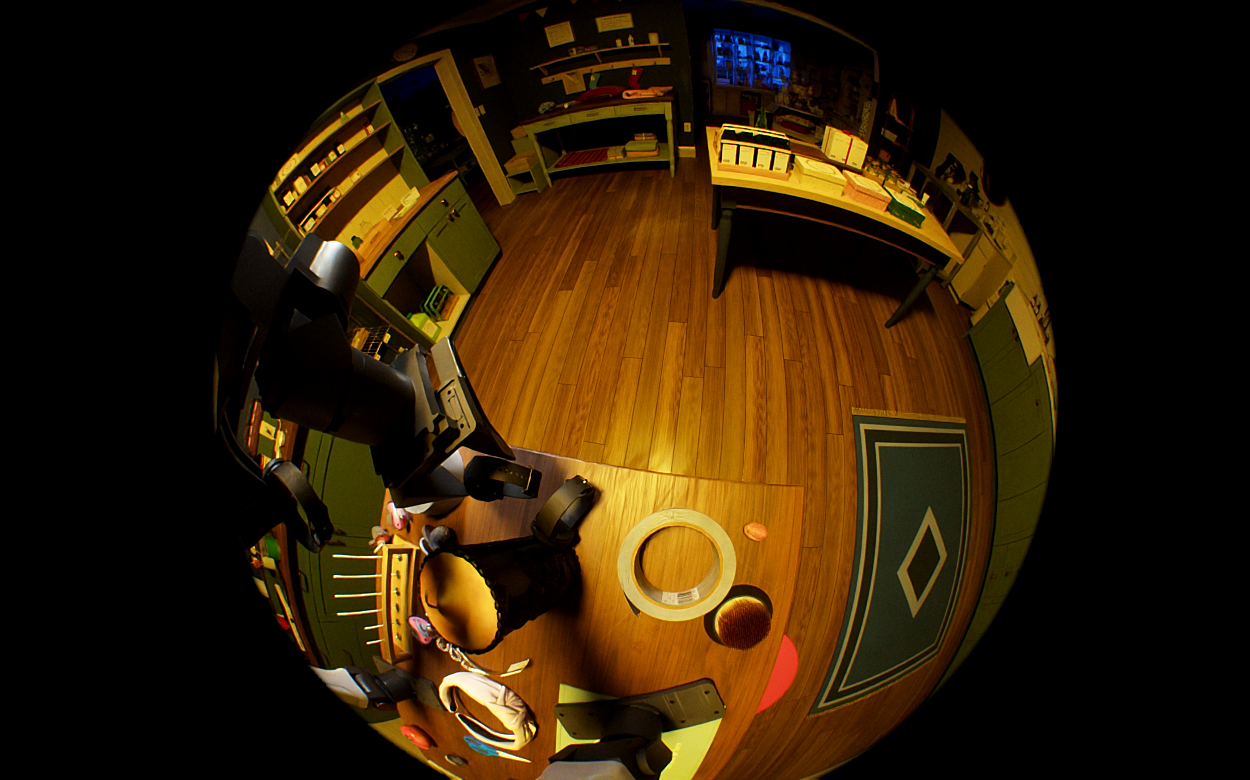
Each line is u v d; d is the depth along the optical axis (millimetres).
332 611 464
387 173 947
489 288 1840
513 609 133
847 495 1002
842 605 796
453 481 215
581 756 80
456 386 169
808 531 978
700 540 262
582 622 238
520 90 1613
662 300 1550
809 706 556
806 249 1617
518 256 1947
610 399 1347
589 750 89
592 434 1288
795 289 1479
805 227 1724
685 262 1659
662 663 209
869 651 619
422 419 143
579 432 1300
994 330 731
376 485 1019
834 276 1494
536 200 2356
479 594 123
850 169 703
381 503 1038
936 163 892
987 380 861
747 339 1381
